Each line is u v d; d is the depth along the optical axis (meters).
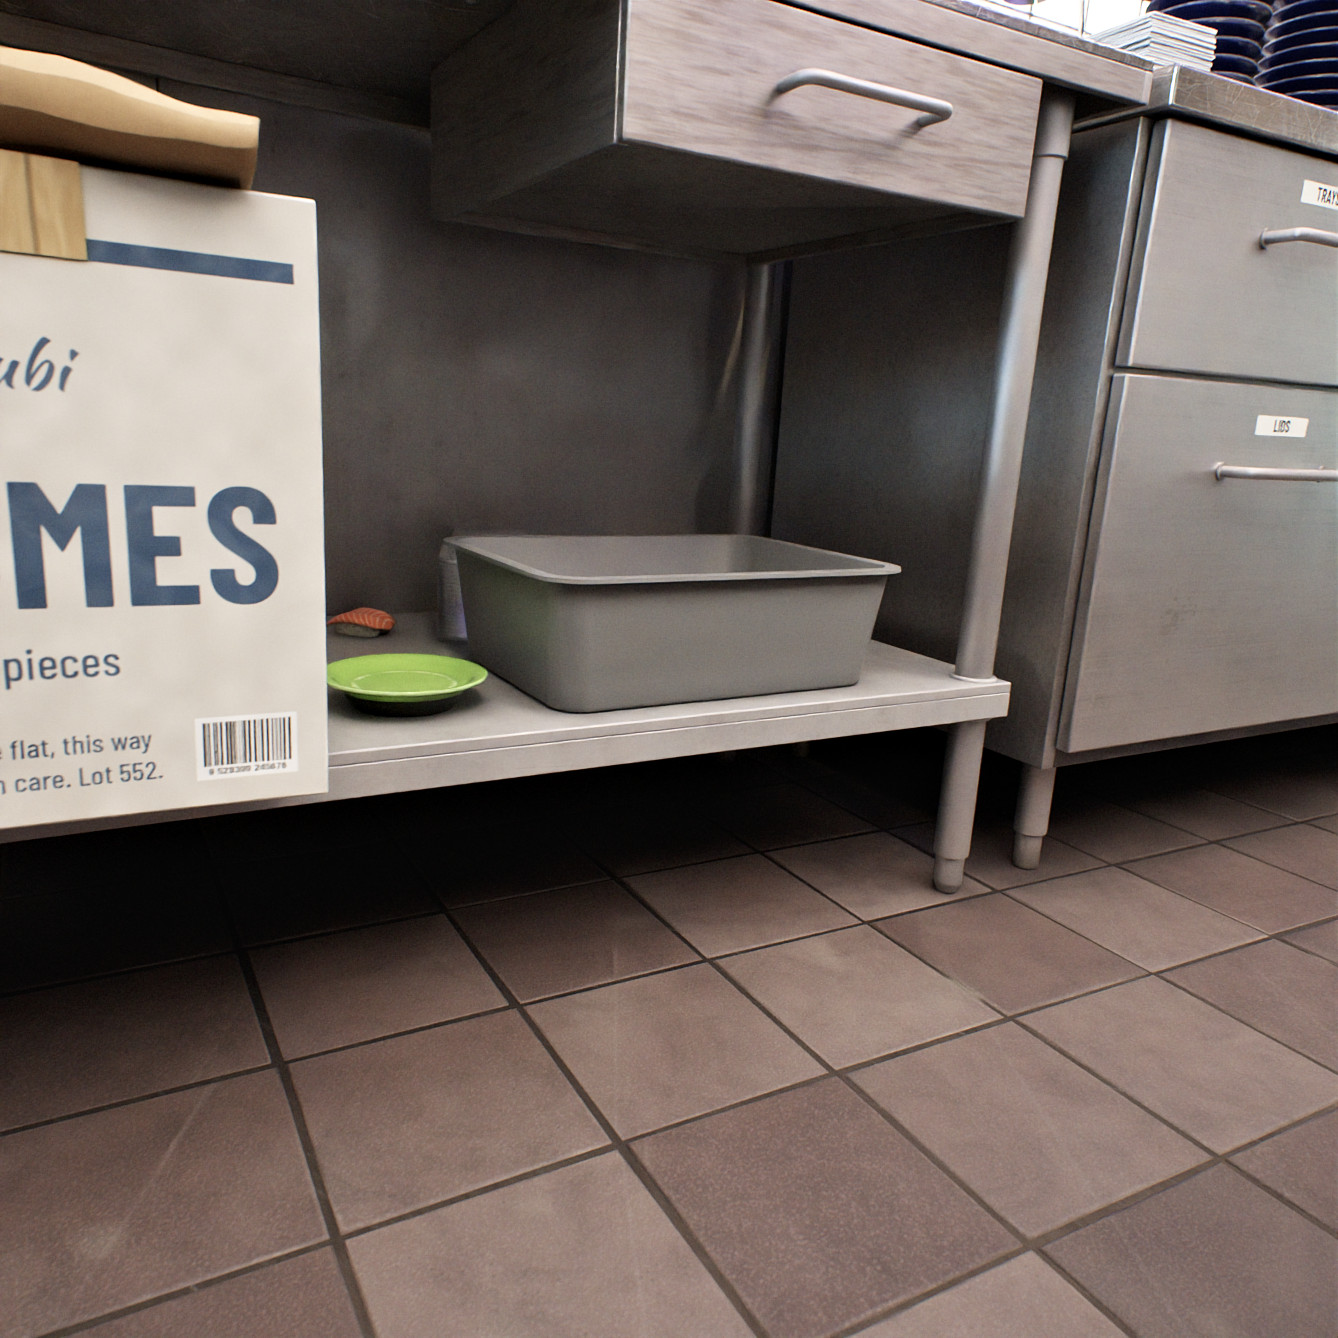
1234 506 1.269
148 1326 0.621
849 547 1.517
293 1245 0.682
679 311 1.540
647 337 1.524
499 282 1.401
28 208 0.584
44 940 1.035
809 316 1.563
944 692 1.141
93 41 1.112
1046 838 1.442
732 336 1.592
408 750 0.853
